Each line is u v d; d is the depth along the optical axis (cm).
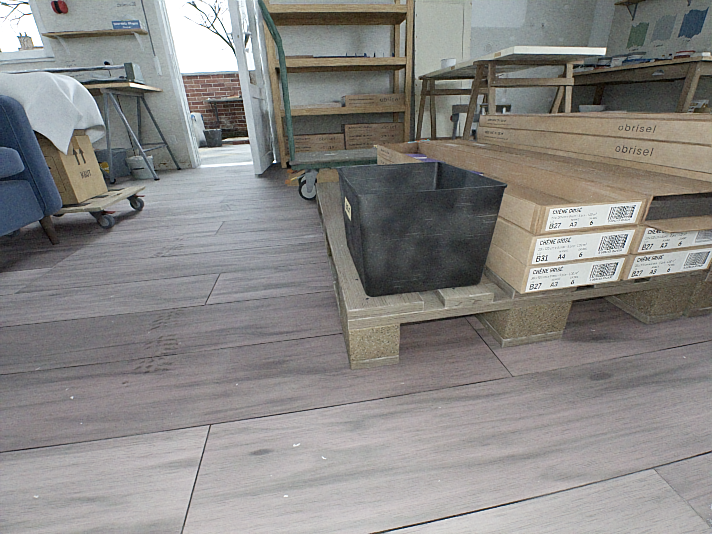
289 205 180.9
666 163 79.9
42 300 93.1
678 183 62.5
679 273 66.8
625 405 53.0
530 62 198.5
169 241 135.1
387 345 62.0
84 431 52.3
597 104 363.9
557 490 41.6
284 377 62.4
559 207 52.7
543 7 325.4
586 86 368.1
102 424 53.5
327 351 68.8
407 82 297.9
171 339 74.3
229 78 599.3
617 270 61.0
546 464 44.9
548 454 46.2
